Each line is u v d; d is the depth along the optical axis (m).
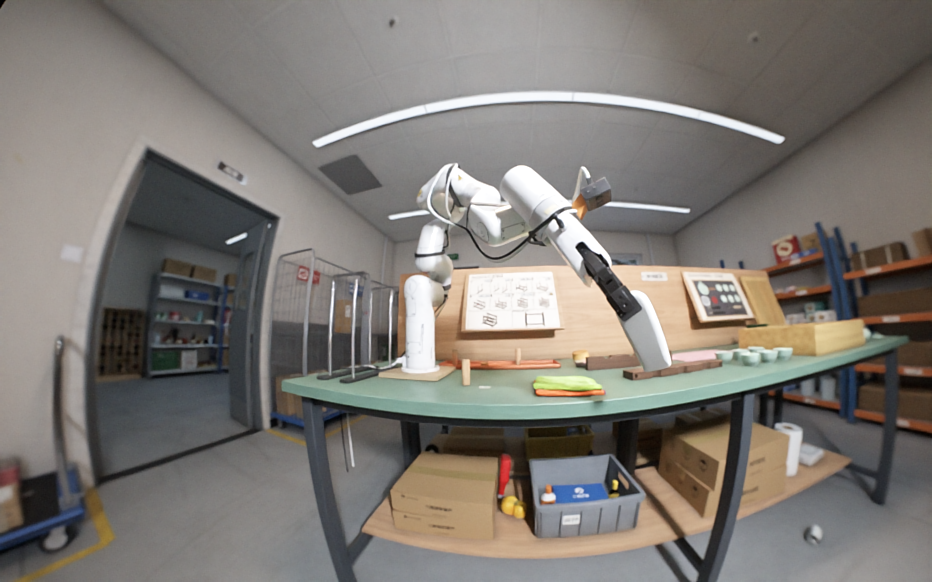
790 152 1.029
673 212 2.597
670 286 0.929
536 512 0.546
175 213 1.564
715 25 0.482
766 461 0.421
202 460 0.681
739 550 0.336
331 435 1.429
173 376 1.883
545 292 0.953
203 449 0.770
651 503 0.582
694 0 0.414
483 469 0.746
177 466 0.548
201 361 2.438
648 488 0.669
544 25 0.732
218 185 0.905
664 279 0.935
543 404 0.342
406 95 1.171
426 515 0.557
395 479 1.016
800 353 0.348
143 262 1.551
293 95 0.935
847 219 0.705
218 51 0.461
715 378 0.337
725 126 1.092
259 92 0.813
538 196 0.290
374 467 1.106
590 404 0.332
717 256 2.342
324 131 1.322
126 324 1.271
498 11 0.669
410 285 0.617
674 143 1.438
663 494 0.610
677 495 0.580
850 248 0.721
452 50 0.886
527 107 1.332
